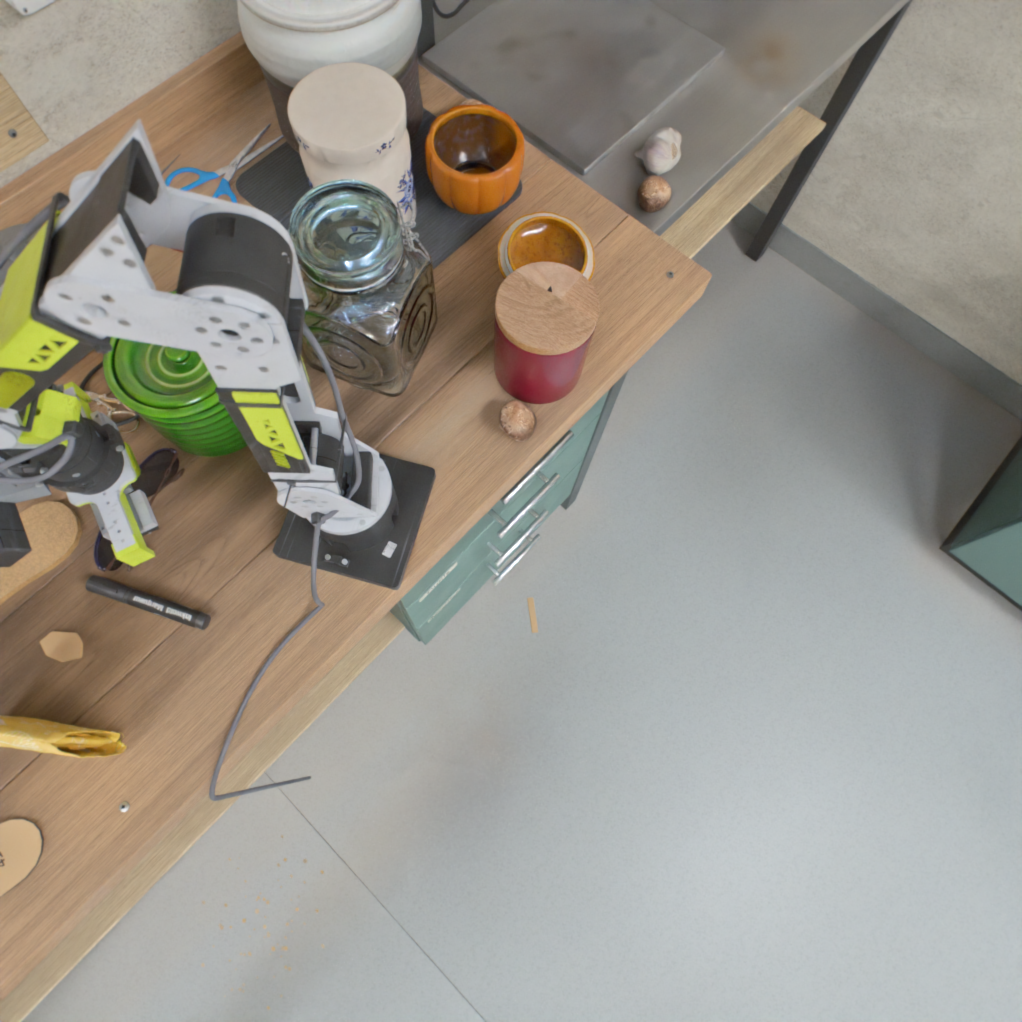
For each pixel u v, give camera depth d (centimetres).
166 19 82.5
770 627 160.4
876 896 141.7
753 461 174.8
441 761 149.6
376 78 74.0
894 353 186.3
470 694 154.5
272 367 39.3
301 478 55.9
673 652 158.2
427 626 131.2
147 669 68.0
